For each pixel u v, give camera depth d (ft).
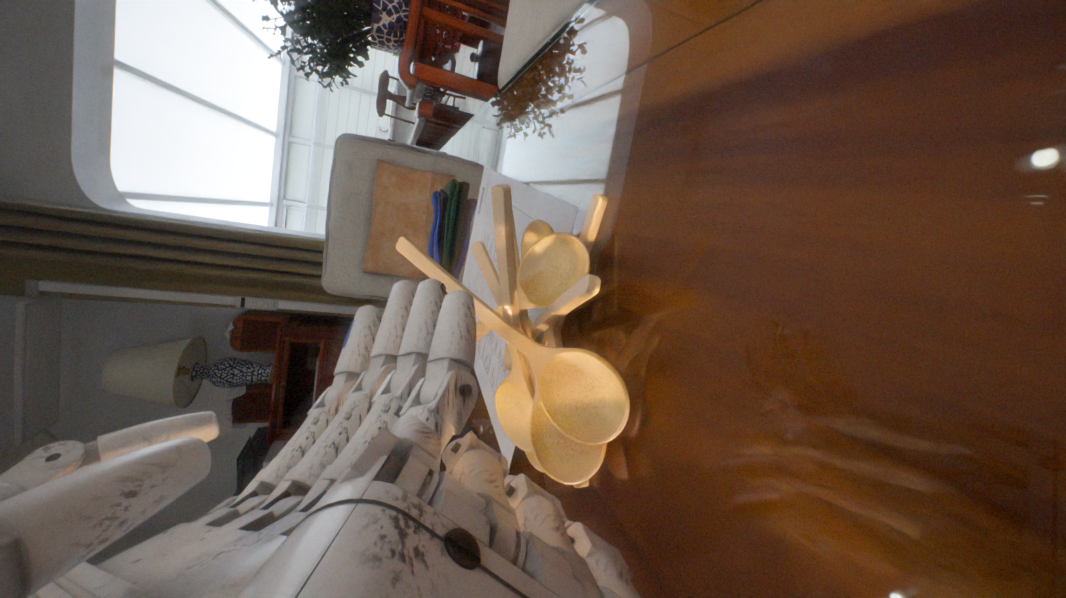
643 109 0.676
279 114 18.338
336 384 0.488
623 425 0.568
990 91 0.281
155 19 10.925
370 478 0.190
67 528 0.193
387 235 5.513
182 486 0.249
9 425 6.669
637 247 0.646
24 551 0.181
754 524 0.406
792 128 0.418
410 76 3.516
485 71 4.949
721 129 0.509
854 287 0.346
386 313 0.497
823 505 0.349
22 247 6.090
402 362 0.423
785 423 0.388
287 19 4.053
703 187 0.526
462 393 0.352
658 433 0.550
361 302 7.992
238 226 7.372
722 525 0.440
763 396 0.413
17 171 6.164
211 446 7.800
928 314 0.298
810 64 0.408
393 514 0.169
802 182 0.401
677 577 0.490
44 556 0.185
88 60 6.456
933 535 0.281
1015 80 0.270
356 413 0.410
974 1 0.295
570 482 0.609
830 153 0.379
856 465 0.329
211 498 7.966
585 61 0.910
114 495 0.213
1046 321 0.246
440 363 0.369
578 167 0.883
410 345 0.422
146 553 0.290
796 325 0.390
